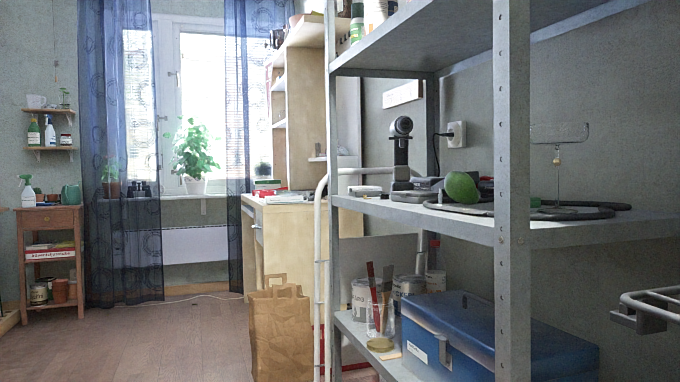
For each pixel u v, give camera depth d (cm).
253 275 311.4
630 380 91.8
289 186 260.1
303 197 236.0
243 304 308.9
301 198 216.9
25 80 300.9
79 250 283.2
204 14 334.0
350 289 155.7
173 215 332.3
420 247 164.4
